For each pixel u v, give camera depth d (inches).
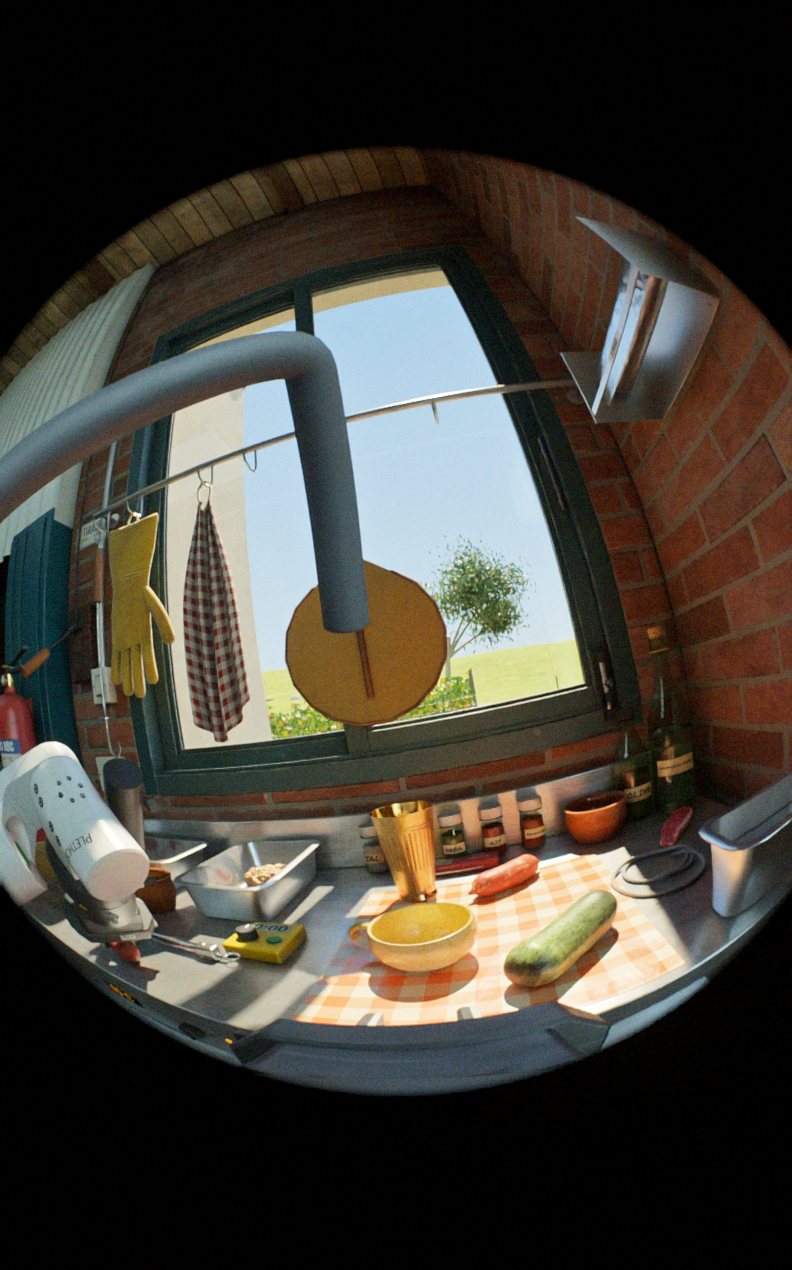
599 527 30.72
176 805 32.07
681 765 22.71
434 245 38.45
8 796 7.73
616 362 19.06
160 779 32.60
